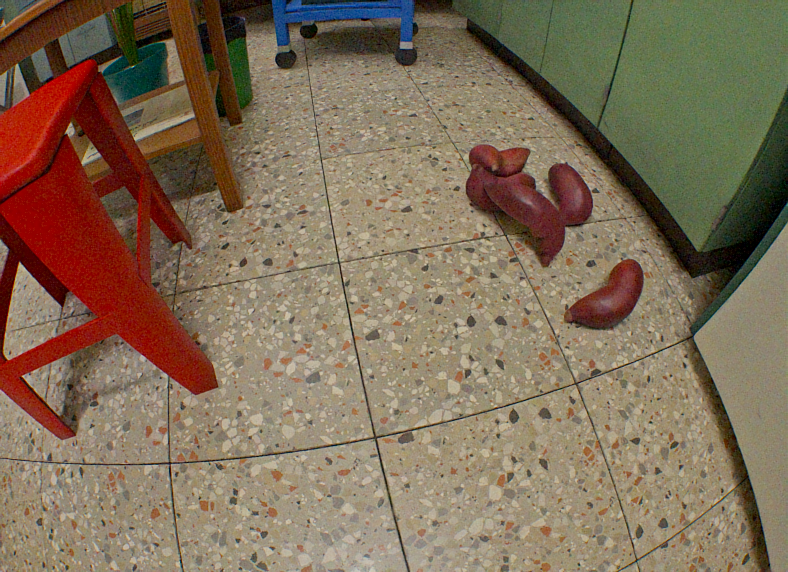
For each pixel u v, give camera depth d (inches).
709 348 19.30
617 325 23.82
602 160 34.82
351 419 20.49
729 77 15.15
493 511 17.44
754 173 16.46
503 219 29.28
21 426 17.77
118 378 21.08
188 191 31.51
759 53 11.94
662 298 25.09
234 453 19.03
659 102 22.46
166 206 23.72
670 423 19.51
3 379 12.65
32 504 14.59
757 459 14.27
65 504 15.35
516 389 21.46
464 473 18.73
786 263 12.56
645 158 25.98
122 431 19.02
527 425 20.17
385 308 24.62
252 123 37.78
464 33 55.63
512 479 18.42
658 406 20.27
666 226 28.30
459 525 17.08
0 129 10.53
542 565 15.44
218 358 22.37
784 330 12.99
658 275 26.37
